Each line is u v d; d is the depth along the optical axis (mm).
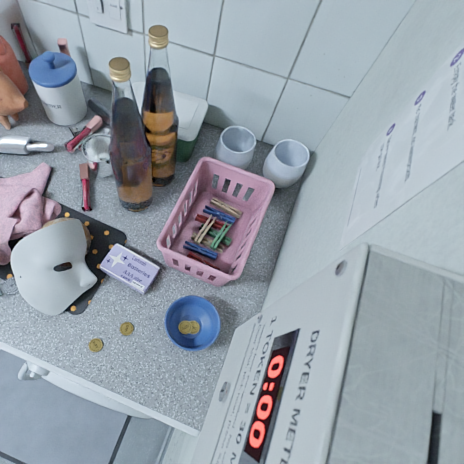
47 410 1310
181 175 657
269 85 574
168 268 581
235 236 606
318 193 497
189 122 592
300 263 443
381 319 113
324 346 121
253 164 673
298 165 632
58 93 616
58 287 508
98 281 566
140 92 615
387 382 105
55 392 1336
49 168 638
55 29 644
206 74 603
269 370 169
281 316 190
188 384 510
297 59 517
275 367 161
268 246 604
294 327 161
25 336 529
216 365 522
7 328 533
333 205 401
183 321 537
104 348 526
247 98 615
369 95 437
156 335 537
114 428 1294
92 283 542
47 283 499
